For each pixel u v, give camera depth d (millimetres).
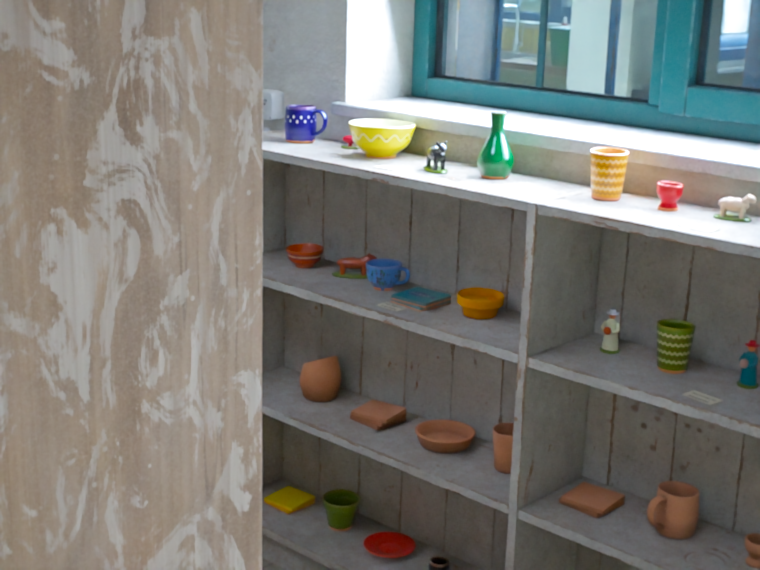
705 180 2257
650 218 2131
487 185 2386
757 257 1952
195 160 1103
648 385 2176
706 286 2280
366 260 2821
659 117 2557
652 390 2152
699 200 2273
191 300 1133
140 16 1027
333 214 2940
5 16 937
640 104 2583
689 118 2509
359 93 2890
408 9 2955
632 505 2429
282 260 2961
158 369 1121
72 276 1031
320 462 3140
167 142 1075
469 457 2635
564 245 2327
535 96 2765
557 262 2322
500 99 2834
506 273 2604
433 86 2967
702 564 2202
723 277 2252
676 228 2058
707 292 2281
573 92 2727
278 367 3163
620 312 2422
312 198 2981
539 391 2369
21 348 1009
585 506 2381
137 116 1046
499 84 2865
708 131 2485
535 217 2239
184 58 1070
